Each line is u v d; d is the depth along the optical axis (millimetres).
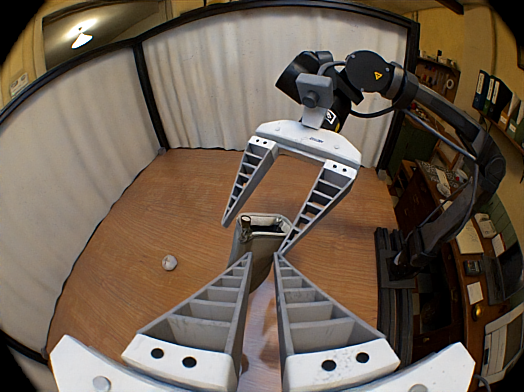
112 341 329
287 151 219
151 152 974
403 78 153
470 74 619
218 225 653
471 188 206
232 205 205
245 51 608
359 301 442
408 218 1258
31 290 215
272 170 856
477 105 561
